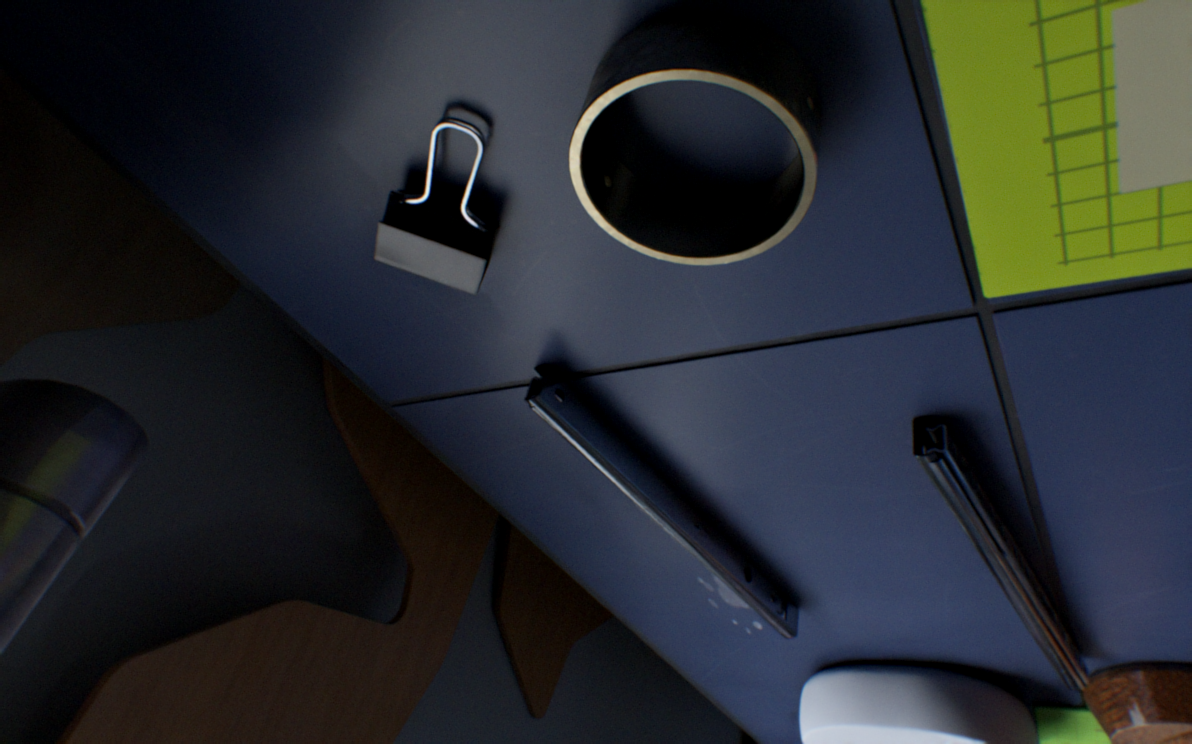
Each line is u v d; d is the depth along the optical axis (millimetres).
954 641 418
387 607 510
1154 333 227
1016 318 234
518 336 290
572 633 657
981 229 208
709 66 168
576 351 290
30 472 192
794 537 366
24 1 218
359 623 427
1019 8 164
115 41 223
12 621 190
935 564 358
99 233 372
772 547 378
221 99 231
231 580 422
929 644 427
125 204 383
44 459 195
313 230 268
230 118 236
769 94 169
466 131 215
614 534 402
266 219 269
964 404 269
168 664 342
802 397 284
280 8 203
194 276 408
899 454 298
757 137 204
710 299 254
